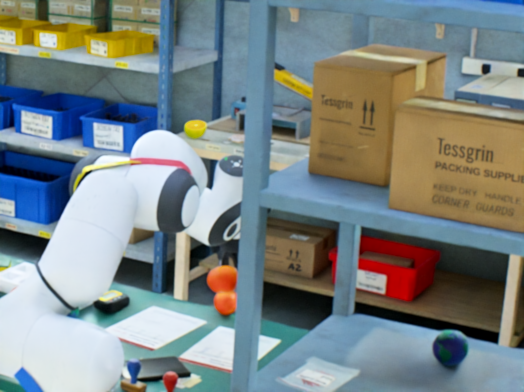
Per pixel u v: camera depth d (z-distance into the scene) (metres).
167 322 2.717
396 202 1.883
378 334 2.342
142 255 4.977
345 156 2.051
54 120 5.165
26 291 1.797
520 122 1.750
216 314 2.767
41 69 5.694
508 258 4.507
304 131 4.412
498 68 4.351
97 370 1.703
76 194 1.868
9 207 5.431
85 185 1.867
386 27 4.638
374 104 1.999
